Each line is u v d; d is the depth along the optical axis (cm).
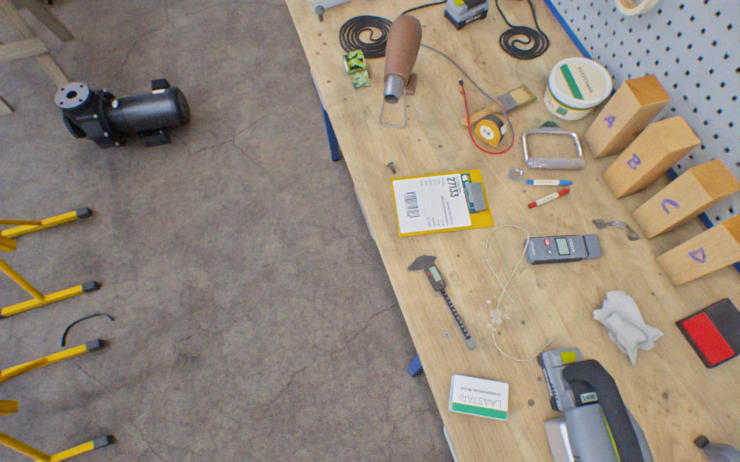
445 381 84.4
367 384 169.5
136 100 195.6
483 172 103.5
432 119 109.8
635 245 95.9
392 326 178.6
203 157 211.9
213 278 186.9
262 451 160.0
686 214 84.4
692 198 81.8
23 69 234.6
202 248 192.6
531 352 86.6
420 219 98.0
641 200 100.5
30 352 174.4
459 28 121.5
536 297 91.1
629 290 91.8
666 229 92.0
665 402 82.8
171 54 239.0
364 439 161.6
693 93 90.5
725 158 88.2
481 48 119.6
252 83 230.7
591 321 89.1
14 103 225.3
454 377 81.3
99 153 212.8
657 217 91.7
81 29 246.7
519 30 121.4
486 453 79.3
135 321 179.4
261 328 178.3
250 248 192.6
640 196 100.9
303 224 197.3
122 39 243.6
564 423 73.7
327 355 173.9
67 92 186.5
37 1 213.9
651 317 89.4
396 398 167.4
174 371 171.4
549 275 93.1
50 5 254.5
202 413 165.2
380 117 106.8
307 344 175.7
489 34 121.7
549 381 81.8
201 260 190.3
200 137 216.7
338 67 116.8
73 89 187.1
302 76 232.7
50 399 167.2
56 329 178.1
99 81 231.3
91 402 166.8
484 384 80.8
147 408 165.9
